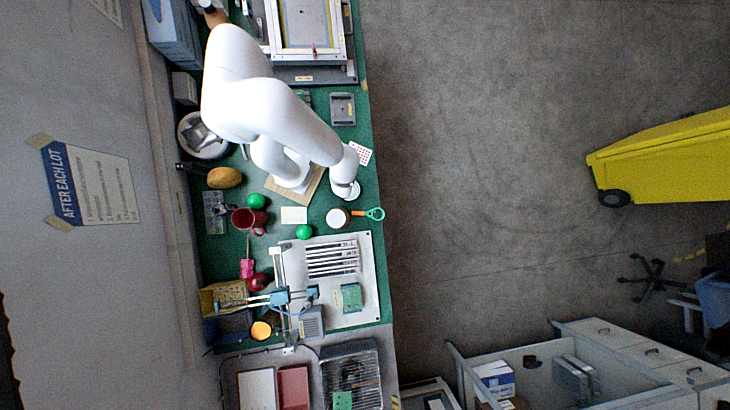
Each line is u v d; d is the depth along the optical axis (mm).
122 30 533
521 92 1670
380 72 1513
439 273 1616
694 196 1312
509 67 1650
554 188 1735
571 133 1743
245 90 222
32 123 359
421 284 1599
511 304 1709
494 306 1689
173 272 593
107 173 463
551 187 1731
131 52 552
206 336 638
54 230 371
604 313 1837
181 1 613
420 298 1601
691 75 1897
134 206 513
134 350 477
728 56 1950
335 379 791
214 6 598
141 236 523
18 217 333
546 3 1679
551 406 1546
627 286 1863
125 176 500
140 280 508
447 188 1607
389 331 829
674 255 1927
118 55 517
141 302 504
